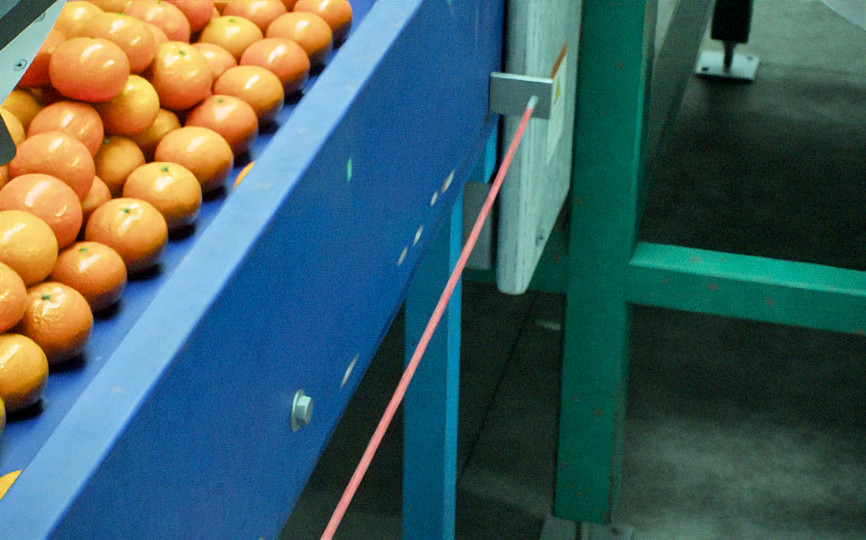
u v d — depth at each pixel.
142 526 1.066
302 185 1.284
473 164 1.846
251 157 1.529
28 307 1.237
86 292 1.291
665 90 2.839
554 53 2.005
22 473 0.968
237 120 1.497
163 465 1.087
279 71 1.595
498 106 1.876
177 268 1.151
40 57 1.428
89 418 1.011
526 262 2.022
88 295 1.292
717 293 2.371
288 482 1.351
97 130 1.405
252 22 1.684
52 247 1.254
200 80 1.495
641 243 2.421
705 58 4.117
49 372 1.252
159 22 1.573
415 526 2.162
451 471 2.145
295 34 1.646
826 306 2.343
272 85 1.554
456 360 2.085
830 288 2.334
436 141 1.671
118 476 1.019
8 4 0.651
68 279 1.291
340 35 1.716
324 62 1.694
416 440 2.106
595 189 2.343
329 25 1.703
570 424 2.513
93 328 1.300
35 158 1.331
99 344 1.283
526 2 1.876
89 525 0.987
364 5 1.811
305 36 1.647
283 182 1.251
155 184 1.391
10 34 0.650
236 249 1.172
